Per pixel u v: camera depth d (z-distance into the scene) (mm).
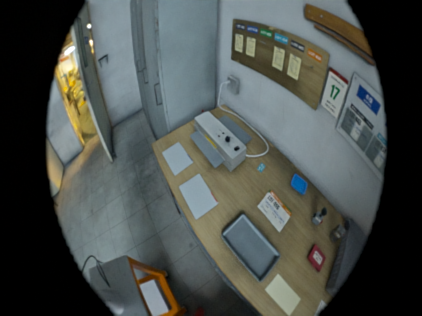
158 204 1303
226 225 502
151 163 1641
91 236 829
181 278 849
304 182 599
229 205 559
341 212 452
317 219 436
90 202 1098
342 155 421
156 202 1315
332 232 383
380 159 213
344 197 431
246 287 334
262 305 275
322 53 365
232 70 883
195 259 984
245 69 791
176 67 766
